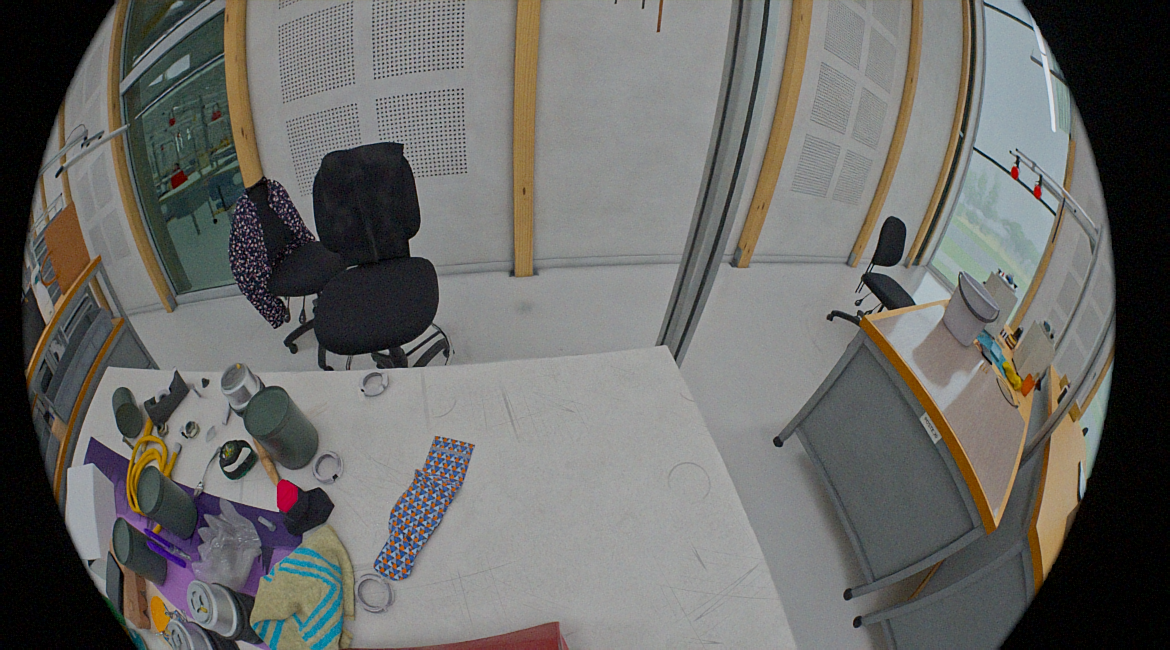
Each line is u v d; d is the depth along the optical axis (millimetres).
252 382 425
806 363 1727
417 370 614
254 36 854
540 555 382
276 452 370
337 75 1228
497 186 1872
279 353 1501
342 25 1054
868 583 615
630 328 1885
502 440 520
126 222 973
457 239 2035
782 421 1416
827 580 778
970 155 2053
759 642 258
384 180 979
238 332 1567
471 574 350
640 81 1599
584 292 2113
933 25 1002
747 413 1459
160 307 1567
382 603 290
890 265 1660
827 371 1677
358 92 1329
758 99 426
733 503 442
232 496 327
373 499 409
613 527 419
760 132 1876
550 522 421
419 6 1121
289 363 1462
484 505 432
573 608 325
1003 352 735
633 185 2020
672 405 592
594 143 1808
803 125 1856
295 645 181
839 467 942
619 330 1867
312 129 1366
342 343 857
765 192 2085
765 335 1904
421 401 561
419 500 420
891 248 1575
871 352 834
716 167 520
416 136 1579
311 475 412
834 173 2151
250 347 1493
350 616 255
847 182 2224
